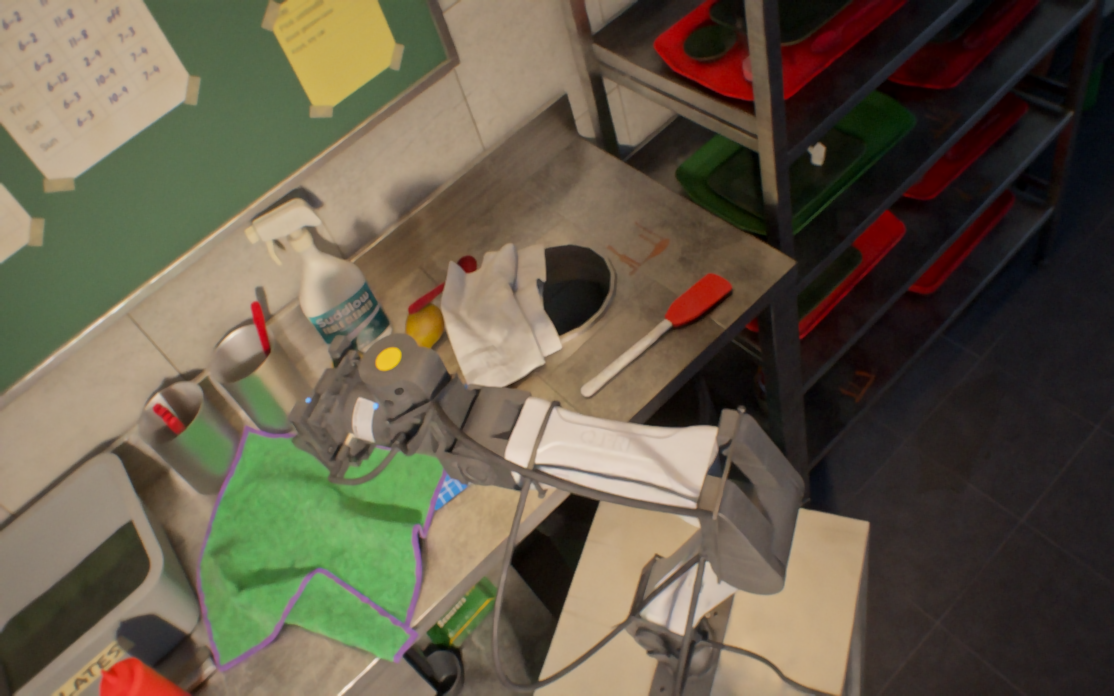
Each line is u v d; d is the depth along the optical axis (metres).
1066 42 2.163
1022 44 1.601
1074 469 1.827
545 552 2.067
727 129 1.285
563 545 1.597
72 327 1.125
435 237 1.437
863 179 1.503
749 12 1.045
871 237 1.759
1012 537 1.779
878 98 1.597
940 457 1.932
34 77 0.963
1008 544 1.773
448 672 1.734
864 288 1.691
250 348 1.290
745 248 1.260
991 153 1.812
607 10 1.467
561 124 1.498
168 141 1.094
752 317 1.211
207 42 1.067
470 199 1.447
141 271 1.150
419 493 1.143
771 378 1.396
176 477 1.303
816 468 2.001
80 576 1.199
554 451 0.714
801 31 1.340
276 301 1.322
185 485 1.288
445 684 1.723
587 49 1.437
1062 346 2.011
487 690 1.698
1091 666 1.592
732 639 1.016
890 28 1.314
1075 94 1.795
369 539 1.099
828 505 1.938
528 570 2.051
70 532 1.194
